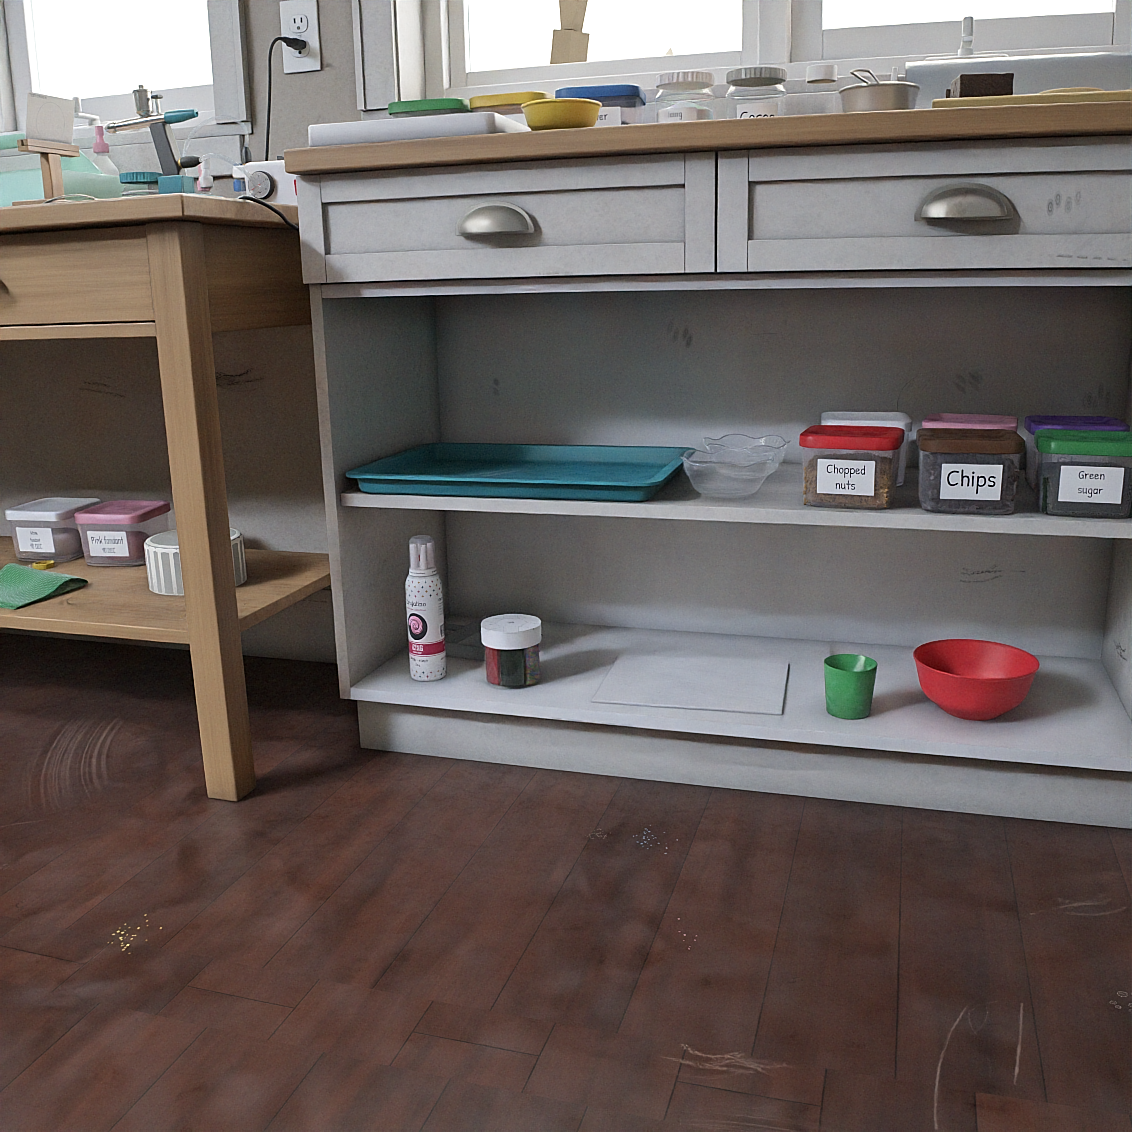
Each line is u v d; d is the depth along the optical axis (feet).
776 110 4.863
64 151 4.833
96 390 6.858
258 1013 3.481
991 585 5.466
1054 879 4.142
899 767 4.728
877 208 4.020
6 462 7.212
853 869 4.268
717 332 5.557
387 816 4.797
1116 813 4.500
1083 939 3.753
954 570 5.502
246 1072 3.210
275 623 6.841
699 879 4.231
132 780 5.193
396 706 5.400
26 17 6.868
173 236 4.340
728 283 4.280
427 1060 3.255
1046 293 5.063
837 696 4.723
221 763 4.923
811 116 3.909
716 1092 3.094
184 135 6.232
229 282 4.787
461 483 4.864
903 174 3.941
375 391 5.347
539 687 5.211
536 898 4.126
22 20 6.865
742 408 5.615
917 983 3.553
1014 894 4.051
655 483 4.606
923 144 3.897
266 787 5.099
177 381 4.499
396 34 5.747
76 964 3.746
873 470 4.364
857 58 5.528
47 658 6.980
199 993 3.585
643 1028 3.379
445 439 6.140
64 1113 3.039
